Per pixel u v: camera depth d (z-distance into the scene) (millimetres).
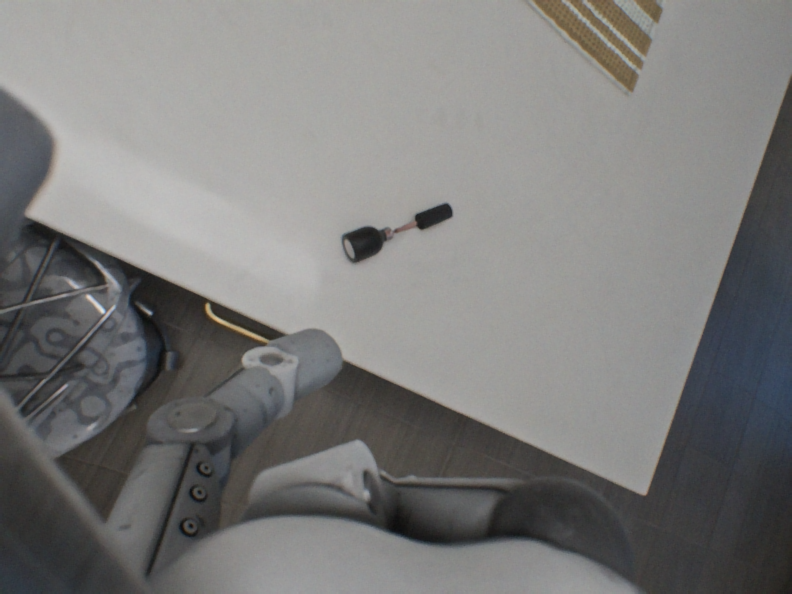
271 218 340
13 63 276
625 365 498
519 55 431
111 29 296
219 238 326
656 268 515
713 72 551
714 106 553
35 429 676
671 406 530
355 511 62
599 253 479
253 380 127
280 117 341
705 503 1738
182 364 985
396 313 384
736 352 1801
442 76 398
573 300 465
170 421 104
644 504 1598
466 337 413
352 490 67
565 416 463
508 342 432
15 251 662
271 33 338
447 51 399
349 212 365
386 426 1186
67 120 288
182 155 315
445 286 403
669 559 1658
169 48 310
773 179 1884
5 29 274
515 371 436
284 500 60
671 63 519
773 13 599
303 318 351
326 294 359
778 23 605
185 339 987
